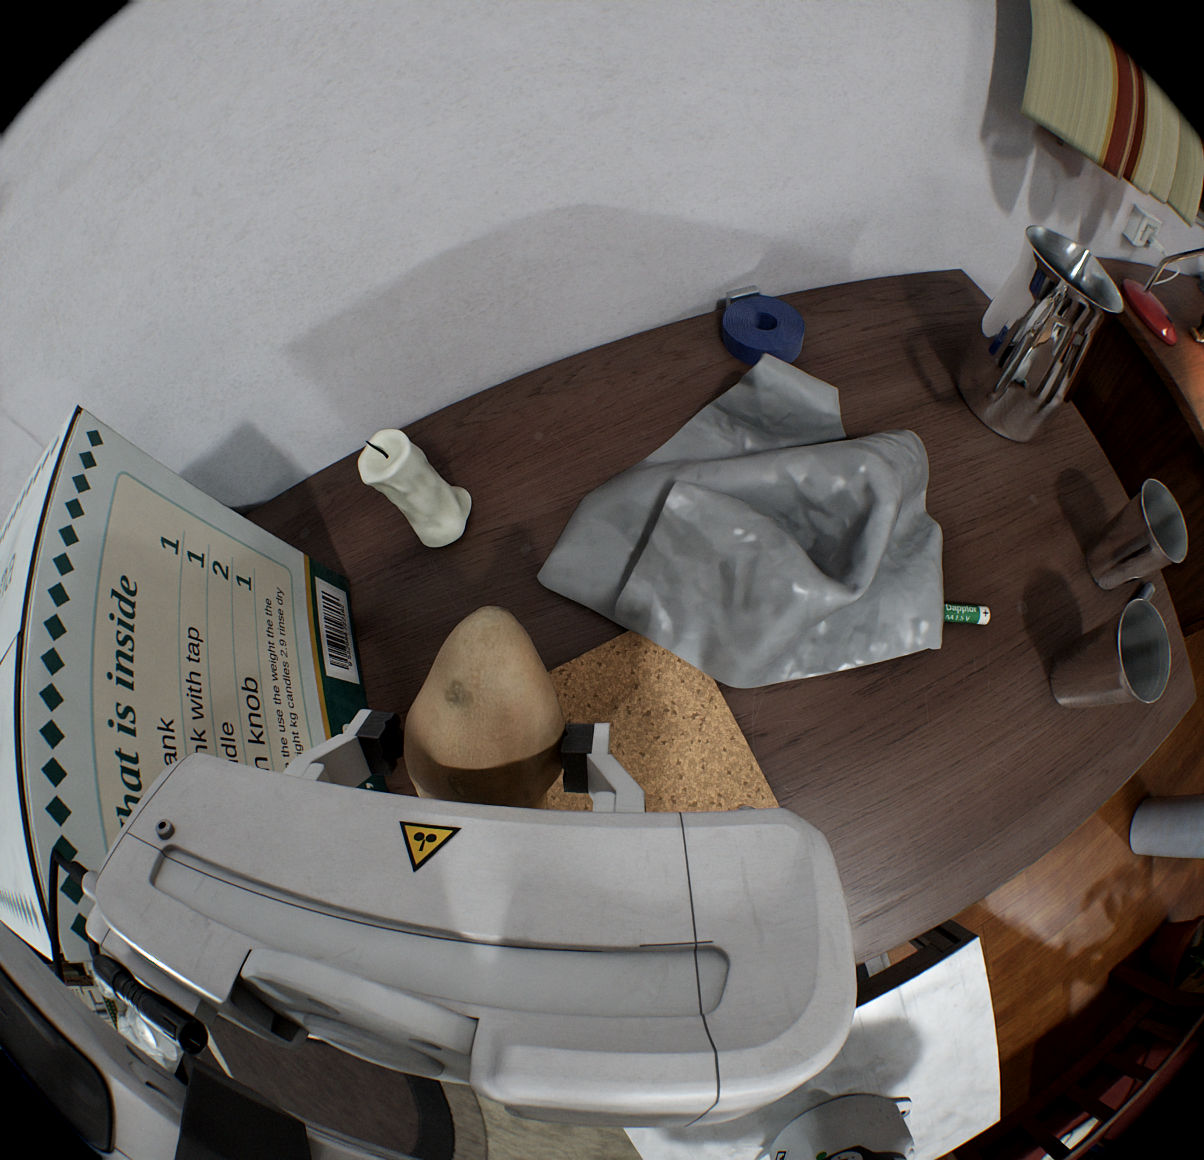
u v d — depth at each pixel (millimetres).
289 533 482
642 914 88
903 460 305
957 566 343
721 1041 57
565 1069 51
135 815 92
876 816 302
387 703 399
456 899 90
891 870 286
